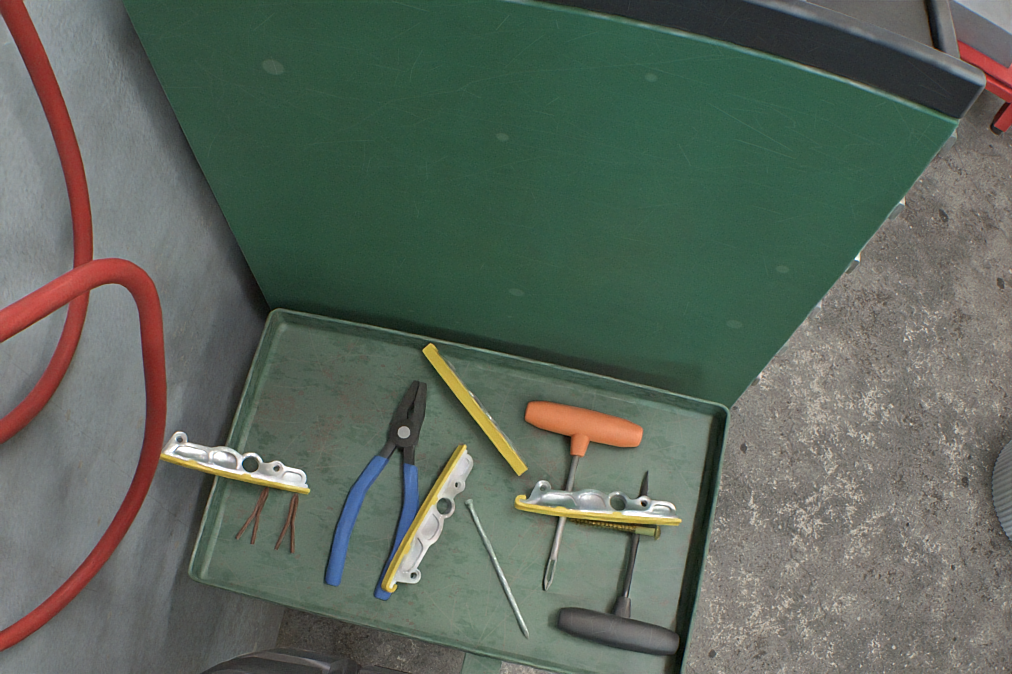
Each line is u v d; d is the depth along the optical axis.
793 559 1.230
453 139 0.461
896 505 1.244
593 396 0.690
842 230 0.442
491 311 0.673
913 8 0.337
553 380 0.692
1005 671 1.179
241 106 0.467
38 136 0.399
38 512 0.510
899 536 1.235
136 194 0.528
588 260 0.558
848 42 0.305
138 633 0.717
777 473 1.259
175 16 0.389
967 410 1.274
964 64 0.293
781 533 1.239
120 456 0.611
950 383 1.286
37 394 0.448
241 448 0.688
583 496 0.656
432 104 0.433
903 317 1.312
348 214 0.572
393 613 0.656
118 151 0.487
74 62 0.404
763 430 1.274
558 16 0.345
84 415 0.542
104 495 0.599
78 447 0.544
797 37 0.314
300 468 0.683
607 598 0.654
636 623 0.627
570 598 0.655
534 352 0.731
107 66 0.438
